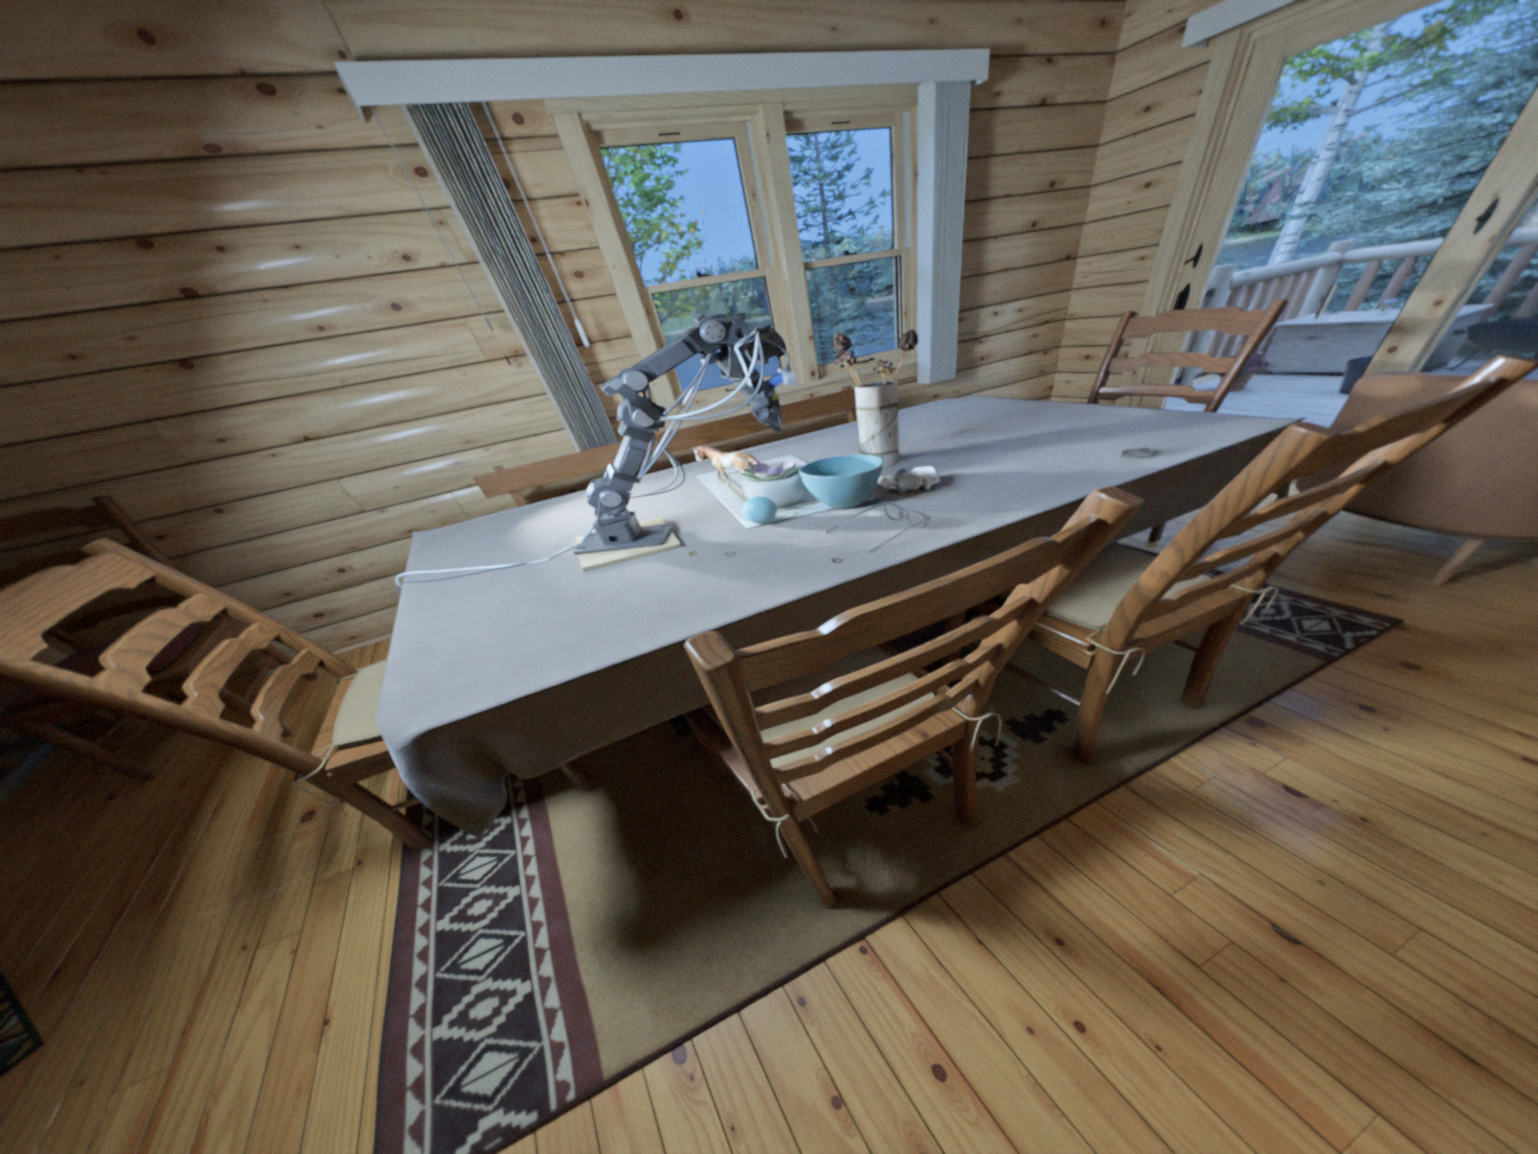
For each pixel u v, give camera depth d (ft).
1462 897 2.911
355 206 5.015
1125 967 2.861
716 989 3.046
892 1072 2.625
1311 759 3.780
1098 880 3.275
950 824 3.737
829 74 5.544
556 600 3.289
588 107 5.212
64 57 3.929
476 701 2.446
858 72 5.641
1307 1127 2.264
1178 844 3.395
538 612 3.180
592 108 5.229
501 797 2.588
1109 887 3.230
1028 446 4.581
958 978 2.932
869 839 3.729
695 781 4.432
